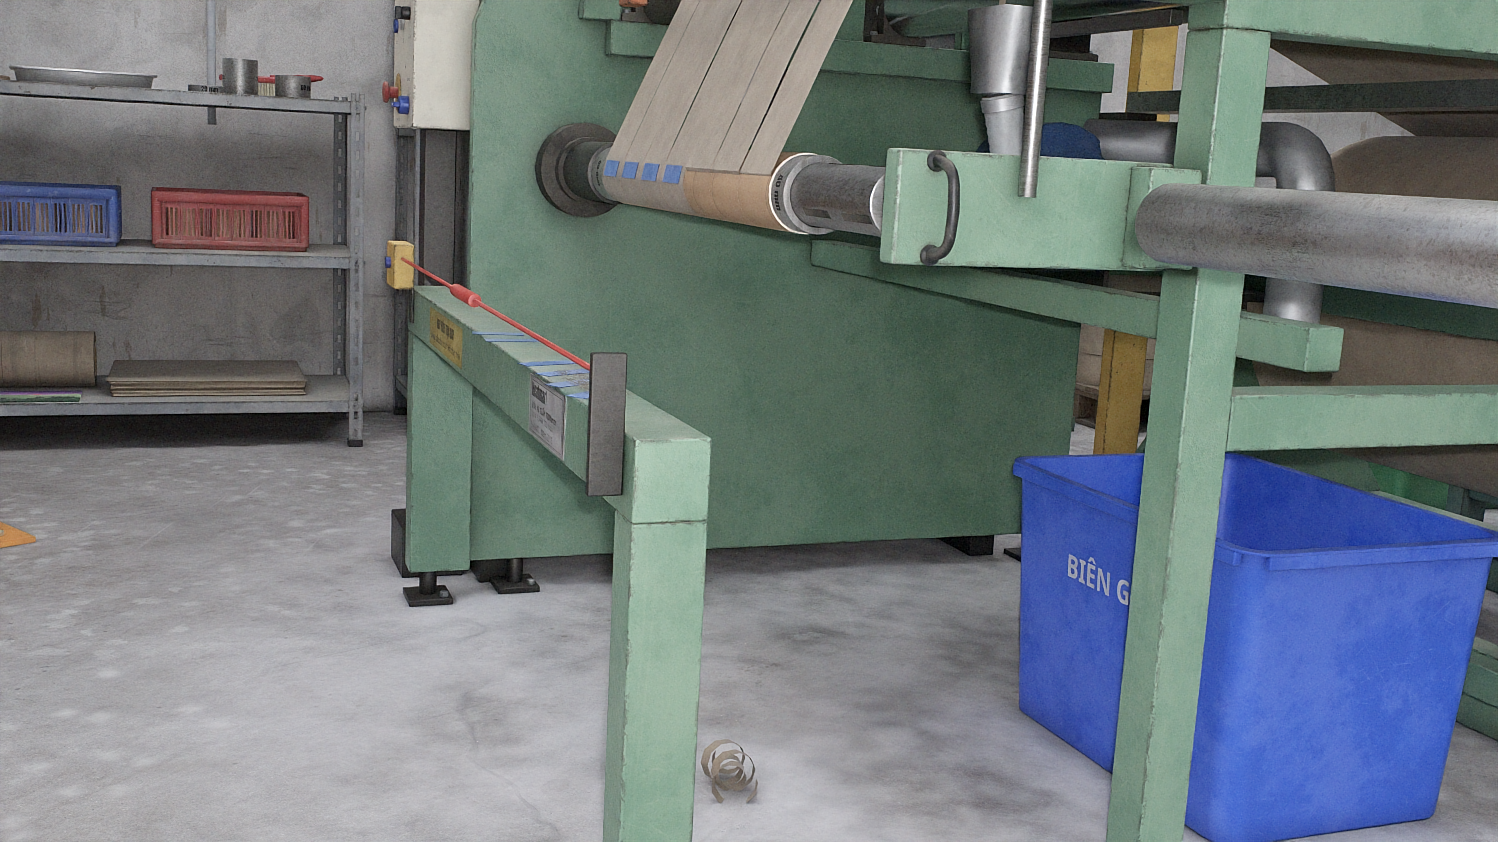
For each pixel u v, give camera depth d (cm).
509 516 280.3
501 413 276.2
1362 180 278.4
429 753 205.2
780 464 298.7
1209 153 148.2
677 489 137.1
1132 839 161.7
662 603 138.6
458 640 252.4
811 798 197.3
